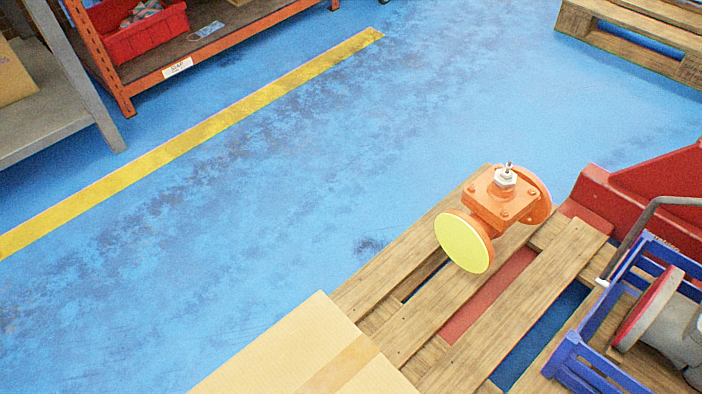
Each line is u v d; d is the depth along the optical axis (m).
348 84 1.989
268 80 2.028
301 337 0.900
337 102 1.920
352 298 1.212
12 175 1.735
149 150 1.789
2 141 1.554
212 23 2.067
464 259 1.152
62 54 1.457
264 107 1.918
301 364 0.868
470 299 1.262
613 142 1.719
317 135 1.803
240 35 2.061
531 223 1.225
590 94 1.888
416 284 1.367
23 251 1.521
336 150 1.749
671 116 1.791
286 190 1.638
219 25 2.054
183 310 1.369
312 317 0.924
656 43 2.083
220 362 1.269
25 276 1.462
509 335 1.135
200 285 1.418
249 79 2.038
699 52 1.800
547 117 1.815
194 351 1.291
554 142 1.730
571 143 1.724
